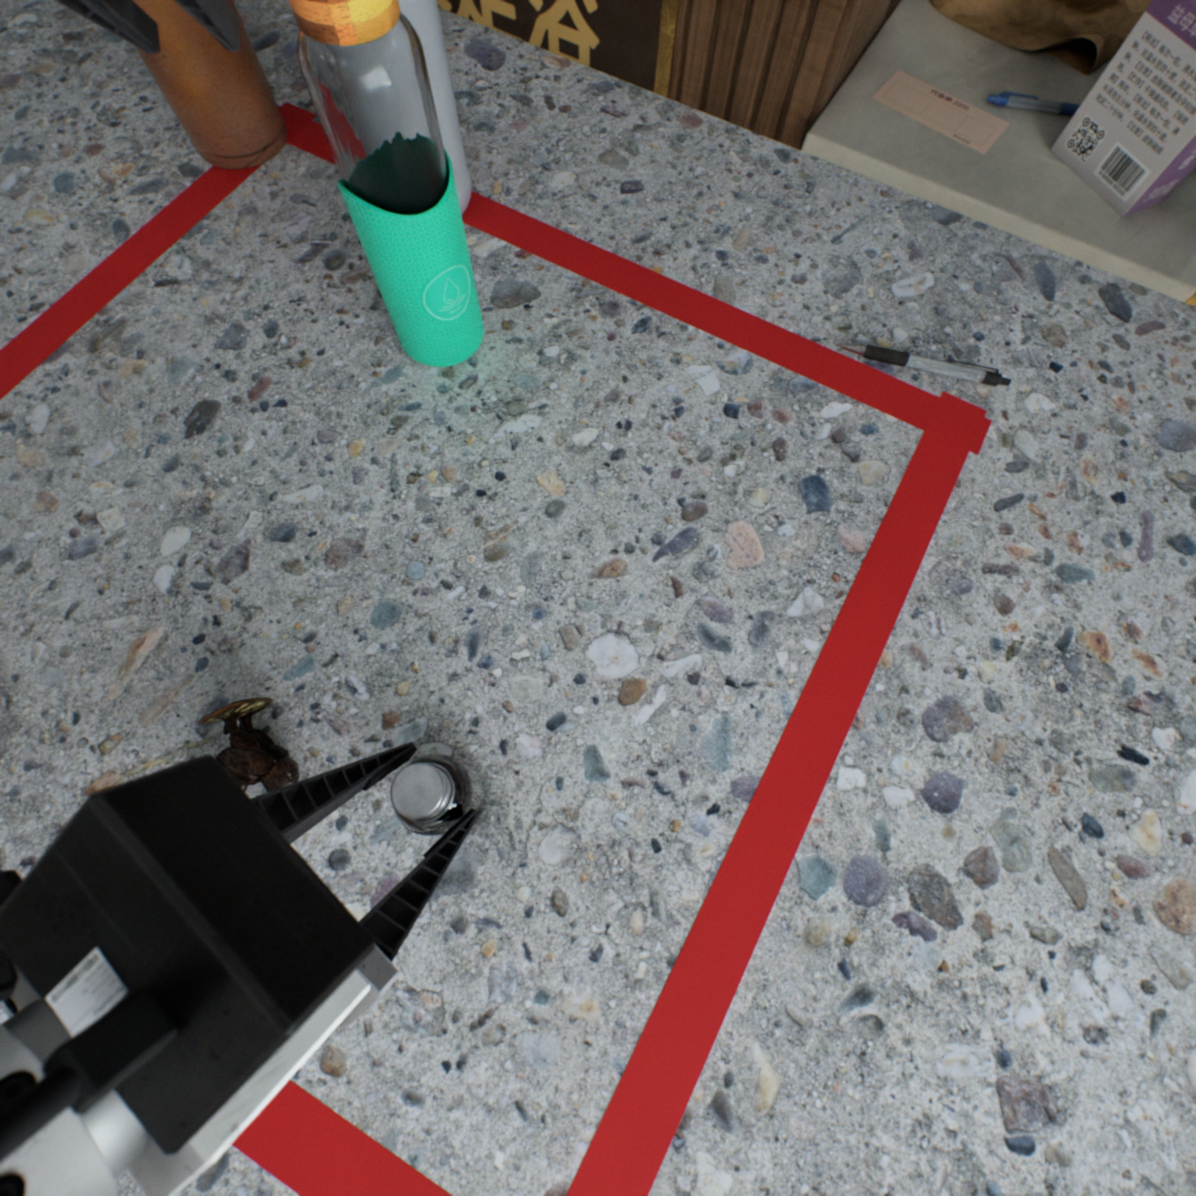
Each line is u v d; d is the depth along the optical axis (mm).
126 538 449
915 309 540
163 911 127
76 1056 112
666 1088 344
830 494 475
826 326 531
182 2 202
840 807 397
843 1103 344
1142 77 613
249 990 124
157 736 402
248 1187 325
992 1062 352
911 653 433
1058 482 484
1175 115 603
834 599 446
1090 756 412
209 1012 126
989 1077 349
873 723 416
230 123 542
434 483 470
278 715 409
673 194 581
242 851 144
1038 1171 335
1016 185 691
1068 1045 355
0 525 450
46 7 654
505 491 470
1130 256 658
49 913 133
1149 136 627
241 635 426
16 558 442
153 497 461
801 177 593
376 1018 352
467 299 460
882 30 781
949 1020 358
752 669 427
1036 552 463
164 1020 126
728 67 726
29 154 579
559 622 435
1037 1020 359
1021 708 422
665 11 710
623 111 619
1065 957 371
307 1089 340
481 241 555
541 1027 352
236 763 373
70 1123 147
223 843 142
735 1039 353
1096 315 543
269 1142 332
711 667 427
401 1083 342
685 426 493
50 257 537
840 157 716
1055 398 511
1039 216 675
